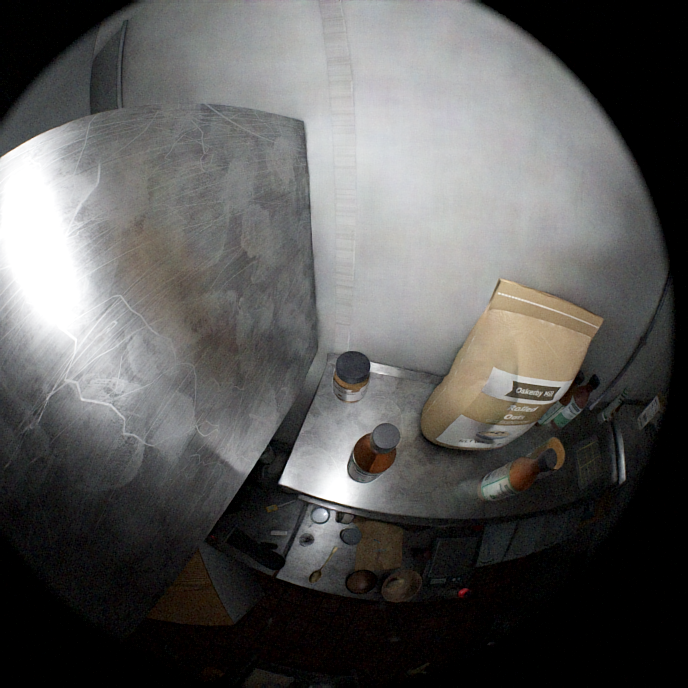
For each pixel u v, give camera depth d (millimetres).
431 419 308
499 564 627
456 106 125
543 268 194
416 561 586
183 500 137
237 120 115
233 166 133
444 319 328
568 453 202
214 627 484
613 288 108
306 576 607
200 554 727
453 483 271
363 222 280
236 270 173
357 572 582
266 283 224
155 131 67
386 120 175
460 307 302
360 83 148
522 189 151
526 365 168
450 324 329
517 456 263
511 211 179
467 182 187
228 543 722
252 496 946
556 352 150
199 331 147
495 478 213
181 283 123
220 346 173
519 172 139
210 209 128
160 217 95
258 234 190
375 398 422
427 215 239
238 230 162
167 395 124
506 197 171
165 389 122
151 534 95
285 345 305
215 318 161
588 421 219
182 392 137
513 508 190
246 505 906
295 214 251
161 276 107
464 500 241
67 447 53
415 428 364
